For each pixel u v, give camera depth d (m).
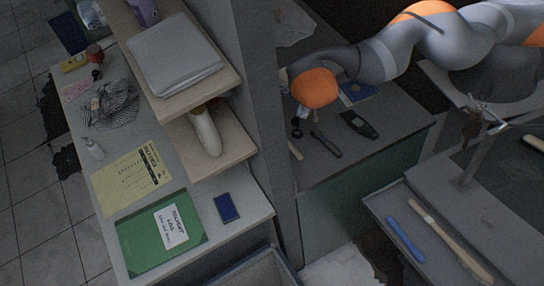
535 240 1.292
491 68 1.653
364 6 3.100
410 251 1.350
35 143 3.080
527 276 1.252
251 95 0.994
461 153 1.453
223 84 0.992
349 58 1.288
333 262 2.166
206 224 1.575
